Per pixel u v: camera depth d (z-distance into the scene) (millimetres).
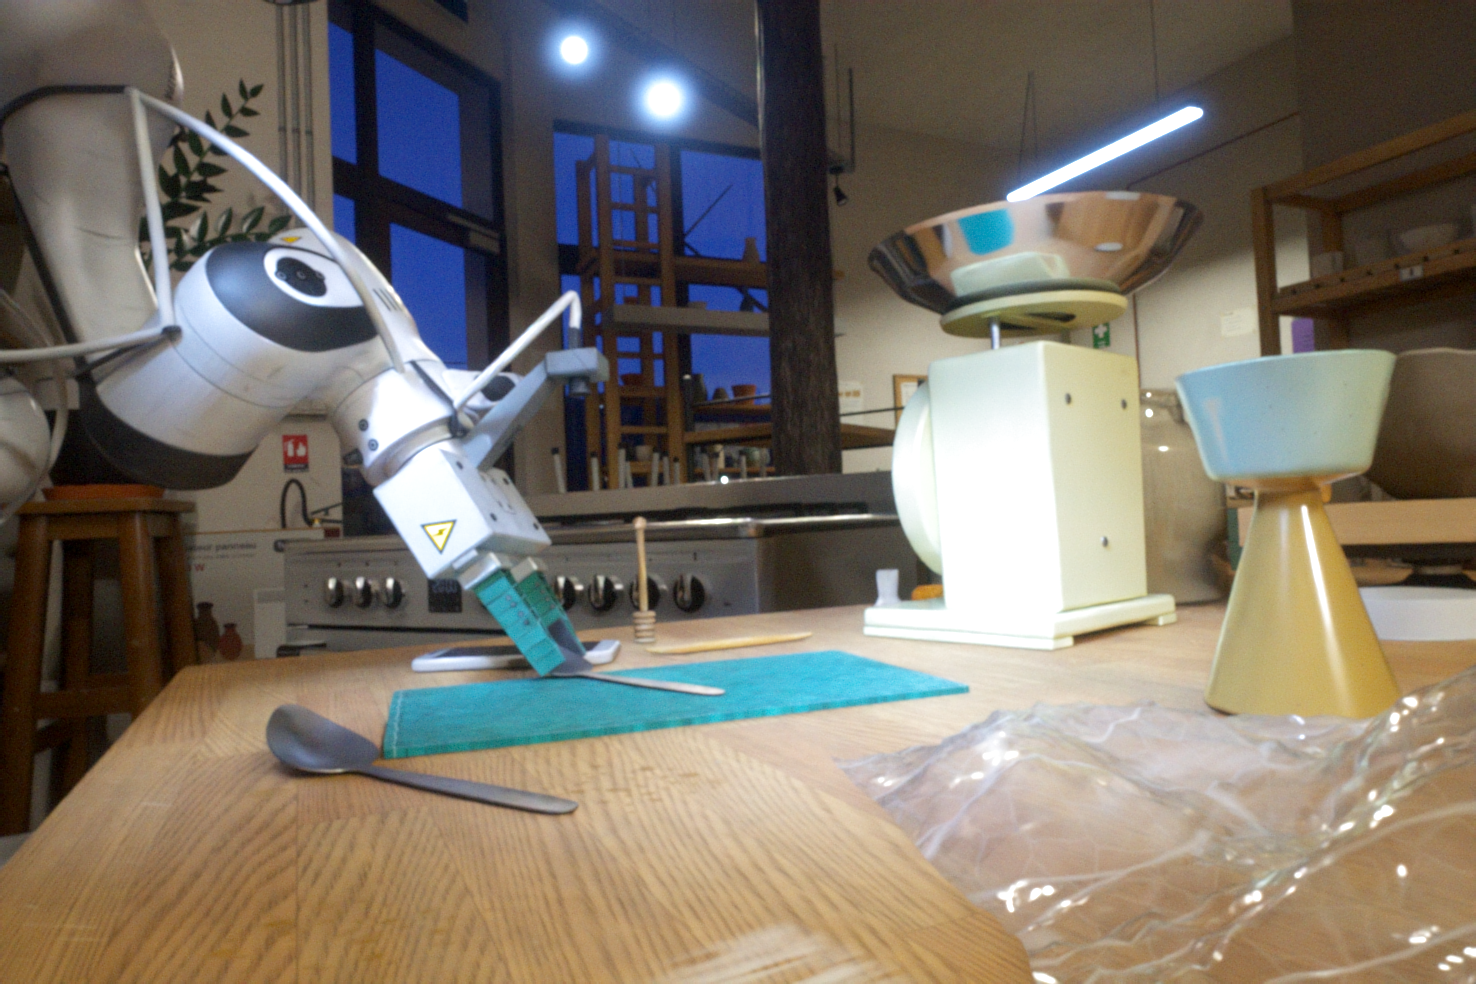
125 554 2363
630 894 261
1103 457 752
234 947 238
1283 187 2932
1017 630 692
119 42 596
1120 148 4771
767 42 2314
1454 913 227
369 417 621
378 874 285
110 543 2838
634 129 5304
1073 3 4646
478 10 4476
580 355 639
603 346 4717
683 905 252
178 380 557
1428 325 2922
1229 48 5178
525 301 4654
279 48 3085
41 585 2315
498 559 599
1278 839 282
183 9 2992
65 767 2557
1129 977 203
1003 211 678
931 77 5367
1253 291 5277
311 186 3107
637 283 4806
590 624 1355
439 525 588
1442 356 809
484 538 585
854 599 1479
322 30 3166
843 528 1460
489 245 4478
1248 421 437
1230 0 4682
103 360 576
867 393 5875
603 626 1343
